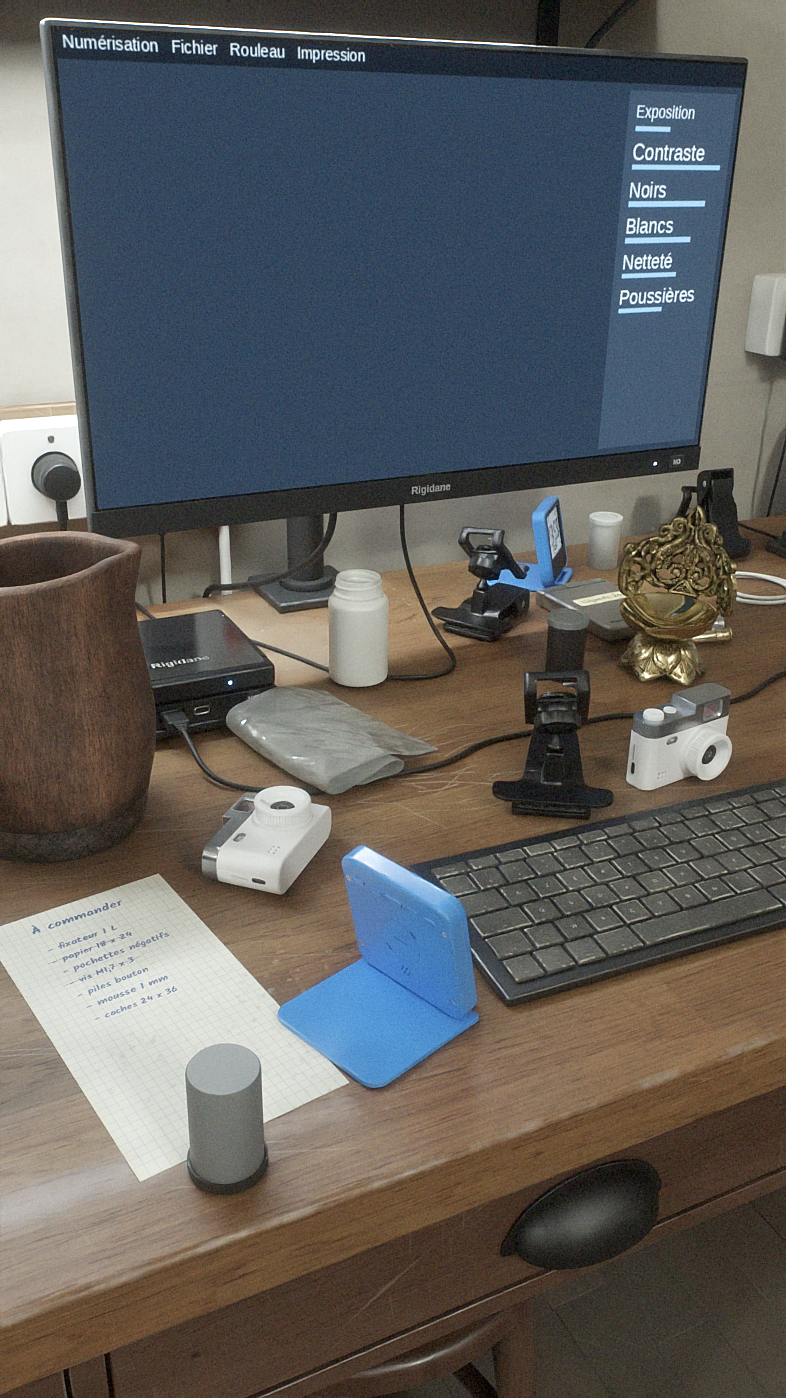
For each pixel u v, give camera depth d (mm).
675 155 928
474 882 688
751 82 1229
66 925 664
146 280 791
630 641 1003
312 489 903
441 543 1281
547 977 619
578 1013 605
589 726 903
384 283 864
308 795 723
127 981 621
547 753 780
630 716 915
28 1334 450
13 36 928
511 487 981
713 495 1243
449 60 822
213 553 1170
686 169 937
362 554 1244
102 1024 591
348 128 810
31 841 709
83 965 632
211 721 877
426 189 851
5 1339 446
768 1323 1275
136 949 646
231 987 618
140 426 827
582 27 1127
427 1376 740
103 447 822
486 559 1046
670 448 1038
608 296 951
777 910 677
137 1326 474
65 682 673
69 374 1045
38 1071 561
